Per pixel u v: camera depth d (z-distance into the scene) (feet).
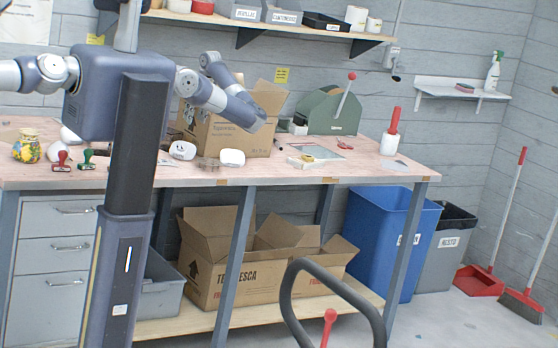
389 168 13.226
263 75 14.084
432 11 15.601
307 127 14.070
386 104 15.766
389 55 15.226
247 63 13.840
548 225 16.773
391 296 14.069
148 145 8.890
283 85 14.369
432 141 16.739
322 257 13.610
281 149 12.982
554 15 16.648
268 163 12.239
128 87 8.634
